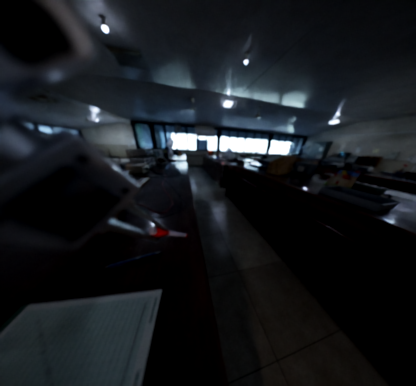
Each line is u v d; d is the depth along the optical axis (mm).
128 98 3990
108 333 187
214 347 184
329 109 4599
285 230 1234
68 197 68
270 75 2751
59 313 204
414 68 2123
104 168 88
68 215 69
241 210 2227
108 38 1887
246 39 1853
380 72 2339
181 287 262
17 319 192
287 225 1204
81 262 303
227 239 1601
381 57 1972
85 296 236
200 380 155
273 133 7682
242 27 1661
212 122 6102
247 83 3152
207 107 4664
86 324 194
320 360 684
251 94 3780
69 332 184
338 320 850
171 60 2399
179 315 218
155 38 1889
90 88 3431
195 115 5325
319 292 935
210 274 1145
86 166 80
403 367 547
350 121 5789
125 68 2683
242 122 6109
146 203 633
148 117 5445
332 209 796
